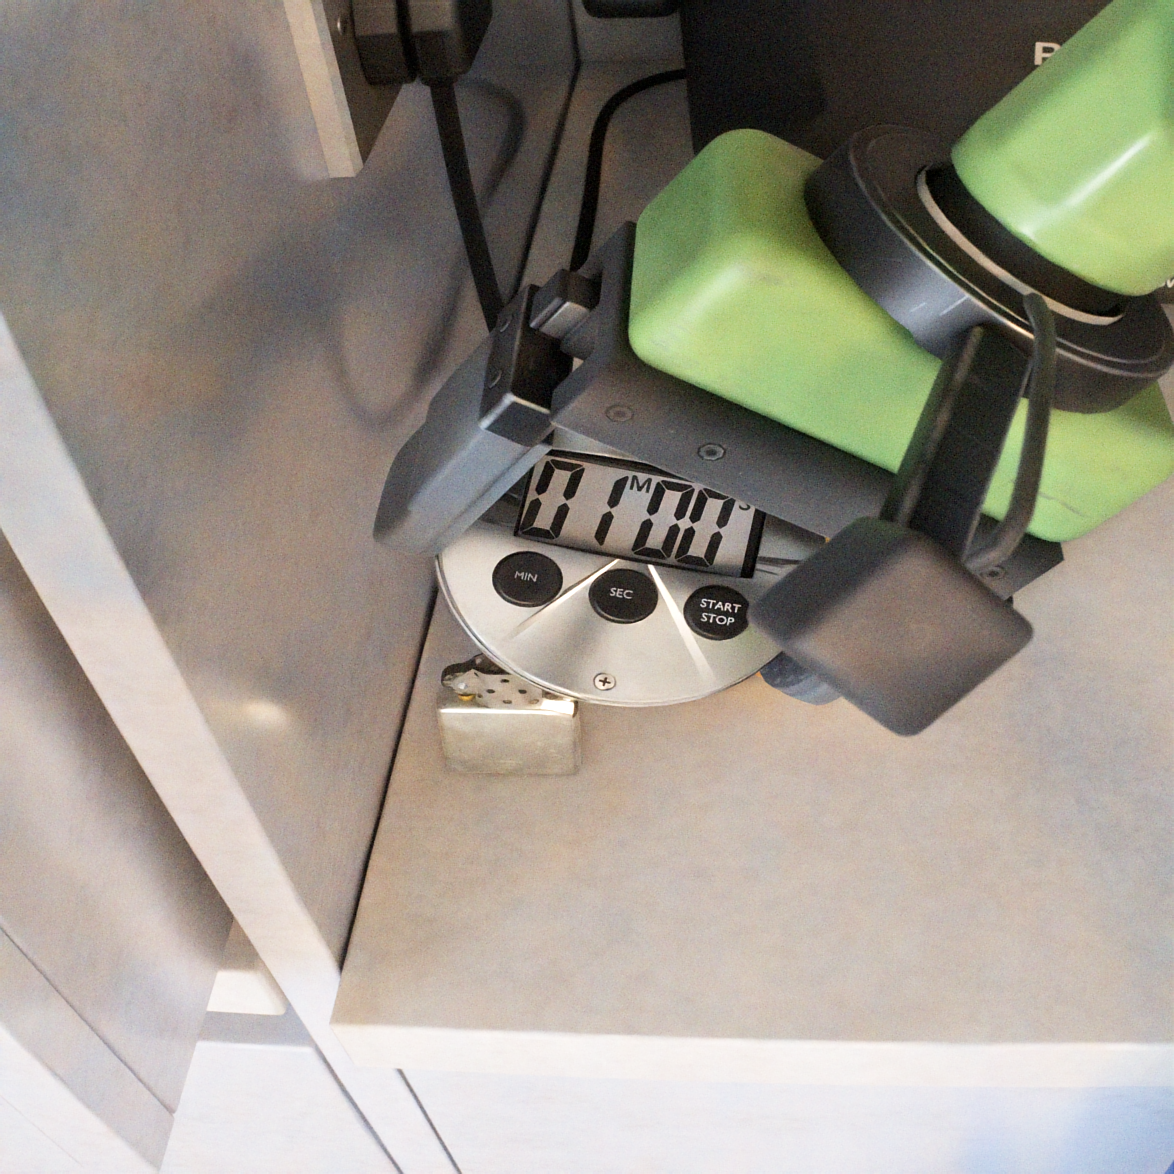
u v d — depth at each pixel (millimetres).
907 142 282
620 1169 530
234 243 342
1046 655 476
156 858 375
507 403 288
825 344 266
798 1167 515
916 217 260
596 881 430
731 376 273
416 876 436
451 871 437
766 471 291
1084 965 396
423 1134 517
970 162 260
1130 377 264
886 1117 472
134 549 295
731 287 258
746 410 283
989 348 249
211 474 333
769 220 261
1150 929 401
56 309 262
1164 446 284
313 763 400
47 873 320
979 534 301
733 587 352
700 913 419
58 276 262
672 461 291
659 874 430
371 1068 473
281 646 377
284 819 378
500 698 432
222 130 333
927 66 514
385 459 464
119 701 325
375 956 418
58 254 262
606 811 448
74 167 266
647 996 402
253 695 358
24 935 309
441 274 528
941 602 207
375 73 401
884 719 210
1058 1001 389
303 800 392
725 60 565
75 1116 338
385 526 325
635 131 745
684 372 273
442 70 401
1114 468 285
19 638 310
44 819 320
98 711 346
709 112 597
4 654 304
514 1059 409
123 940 355
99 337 279
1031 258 259
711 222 265
